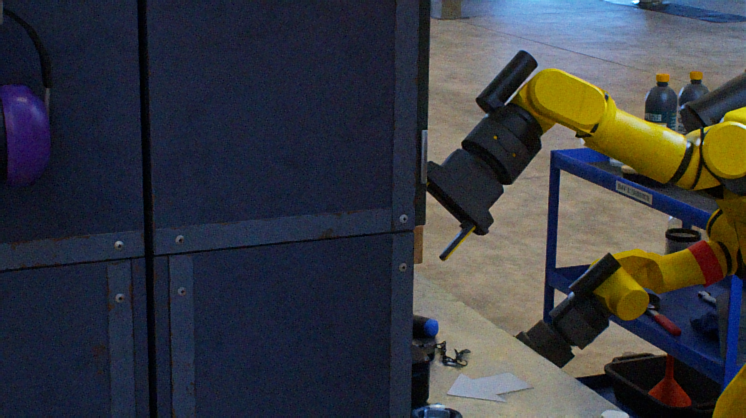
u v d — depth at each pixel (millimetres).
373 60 1518
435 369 2275
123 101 1425
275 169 1505
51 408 1476
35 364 1458
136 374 1502
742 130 1925
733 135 1923
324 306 1568
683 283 2541
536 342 2506
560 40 12597
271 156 1500
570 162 3709
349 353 1594
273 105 1487
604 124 1913
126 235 1458
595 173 3597
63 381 1473
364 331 1594
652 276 2559
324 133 1517
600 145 1937
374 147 1543
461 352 2330
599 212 6721
